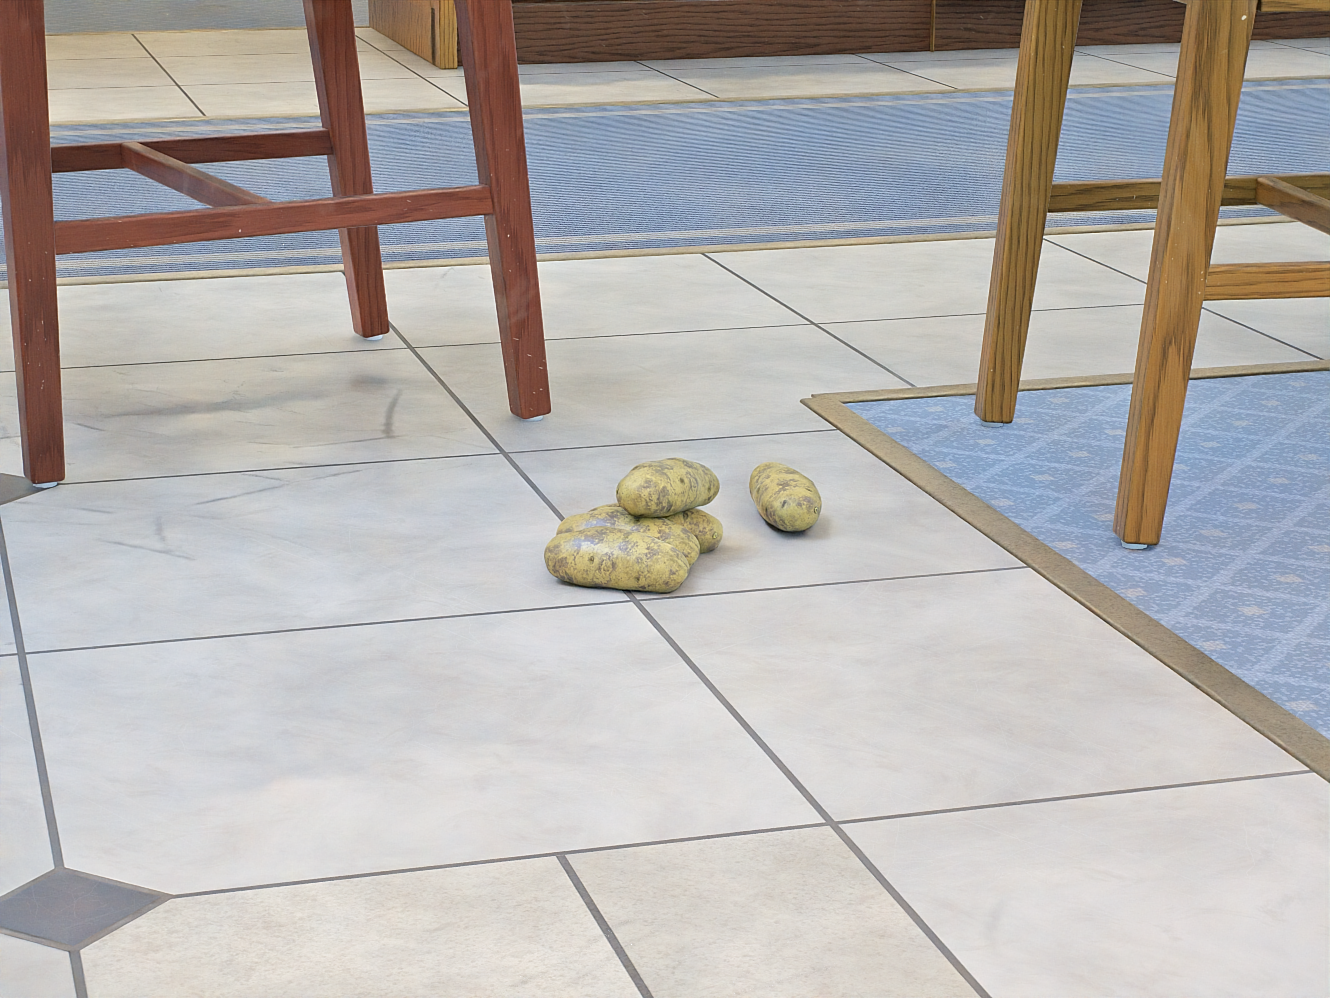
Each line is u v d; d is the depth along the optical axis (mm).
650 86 4426
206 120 4036
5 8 1988
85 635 1760
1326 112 4131
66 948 1311
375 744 1573
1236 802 1491
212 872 1398
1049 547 1941
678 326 2665
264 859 1414
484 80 2199
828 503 2060
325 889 1377
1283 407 2352
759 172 3580
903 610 1812
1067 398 2382
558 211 3292
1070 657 1721
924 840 1439
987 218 3246
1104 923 1340
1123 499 1942
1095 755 1558
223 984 1274
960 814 1473
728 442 2235
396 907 1356
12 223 2032
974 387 2409
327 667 1701
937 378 2455
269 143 2514
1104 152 3748
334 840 1438
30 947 1313
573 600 1832
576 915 1347
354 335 2623
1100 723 1608
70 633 1764
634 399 2377
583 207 3319
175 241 2105
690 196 3398
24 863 1409
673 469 1900
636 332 2639
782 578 1879
